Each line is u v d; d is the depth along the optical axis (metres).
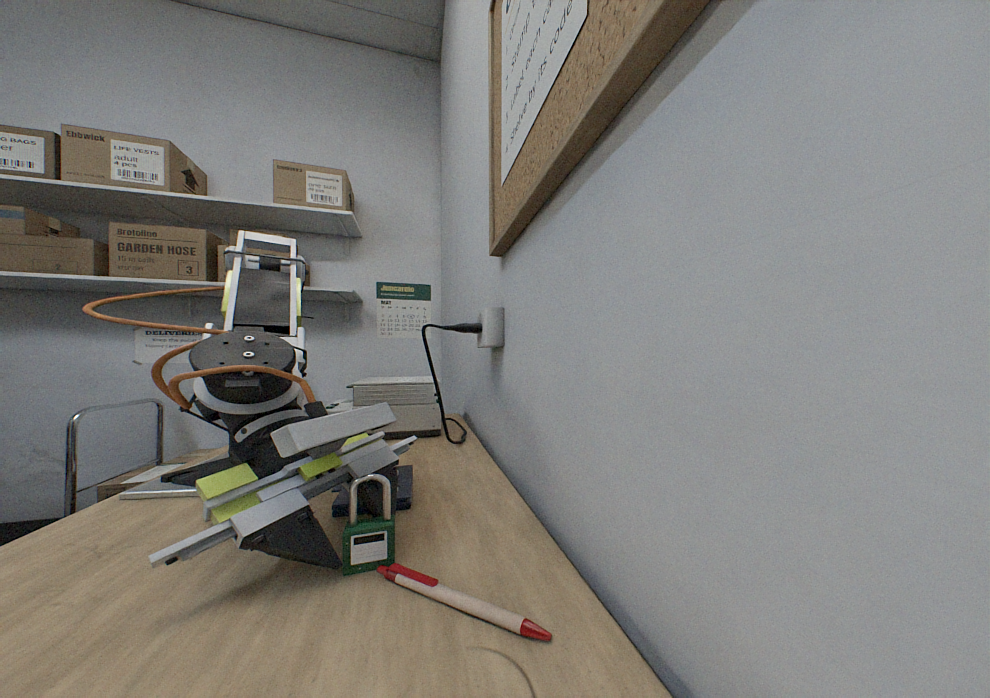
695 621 0.167
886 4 0.098
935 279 0.089
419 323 1.907
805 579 0.119
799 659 0.121
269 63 1.707
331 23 1.708
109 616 0.212
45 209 1.479
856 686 0.106
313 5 1.621
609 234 0.240
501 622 0.201
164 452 1.597
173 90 1.602
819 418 0.115
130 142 1.335
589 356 0.269
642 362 0.206
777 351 0.128
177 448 1.610
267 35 1.705
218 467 0.457
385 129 1.857
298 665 0.178
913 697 0.093
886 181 0.098
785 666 0.126
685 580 0.173
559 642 0.192
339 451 0.287
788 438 0.125
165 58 1.593
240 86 1.674
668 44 0.177
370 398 0.661
